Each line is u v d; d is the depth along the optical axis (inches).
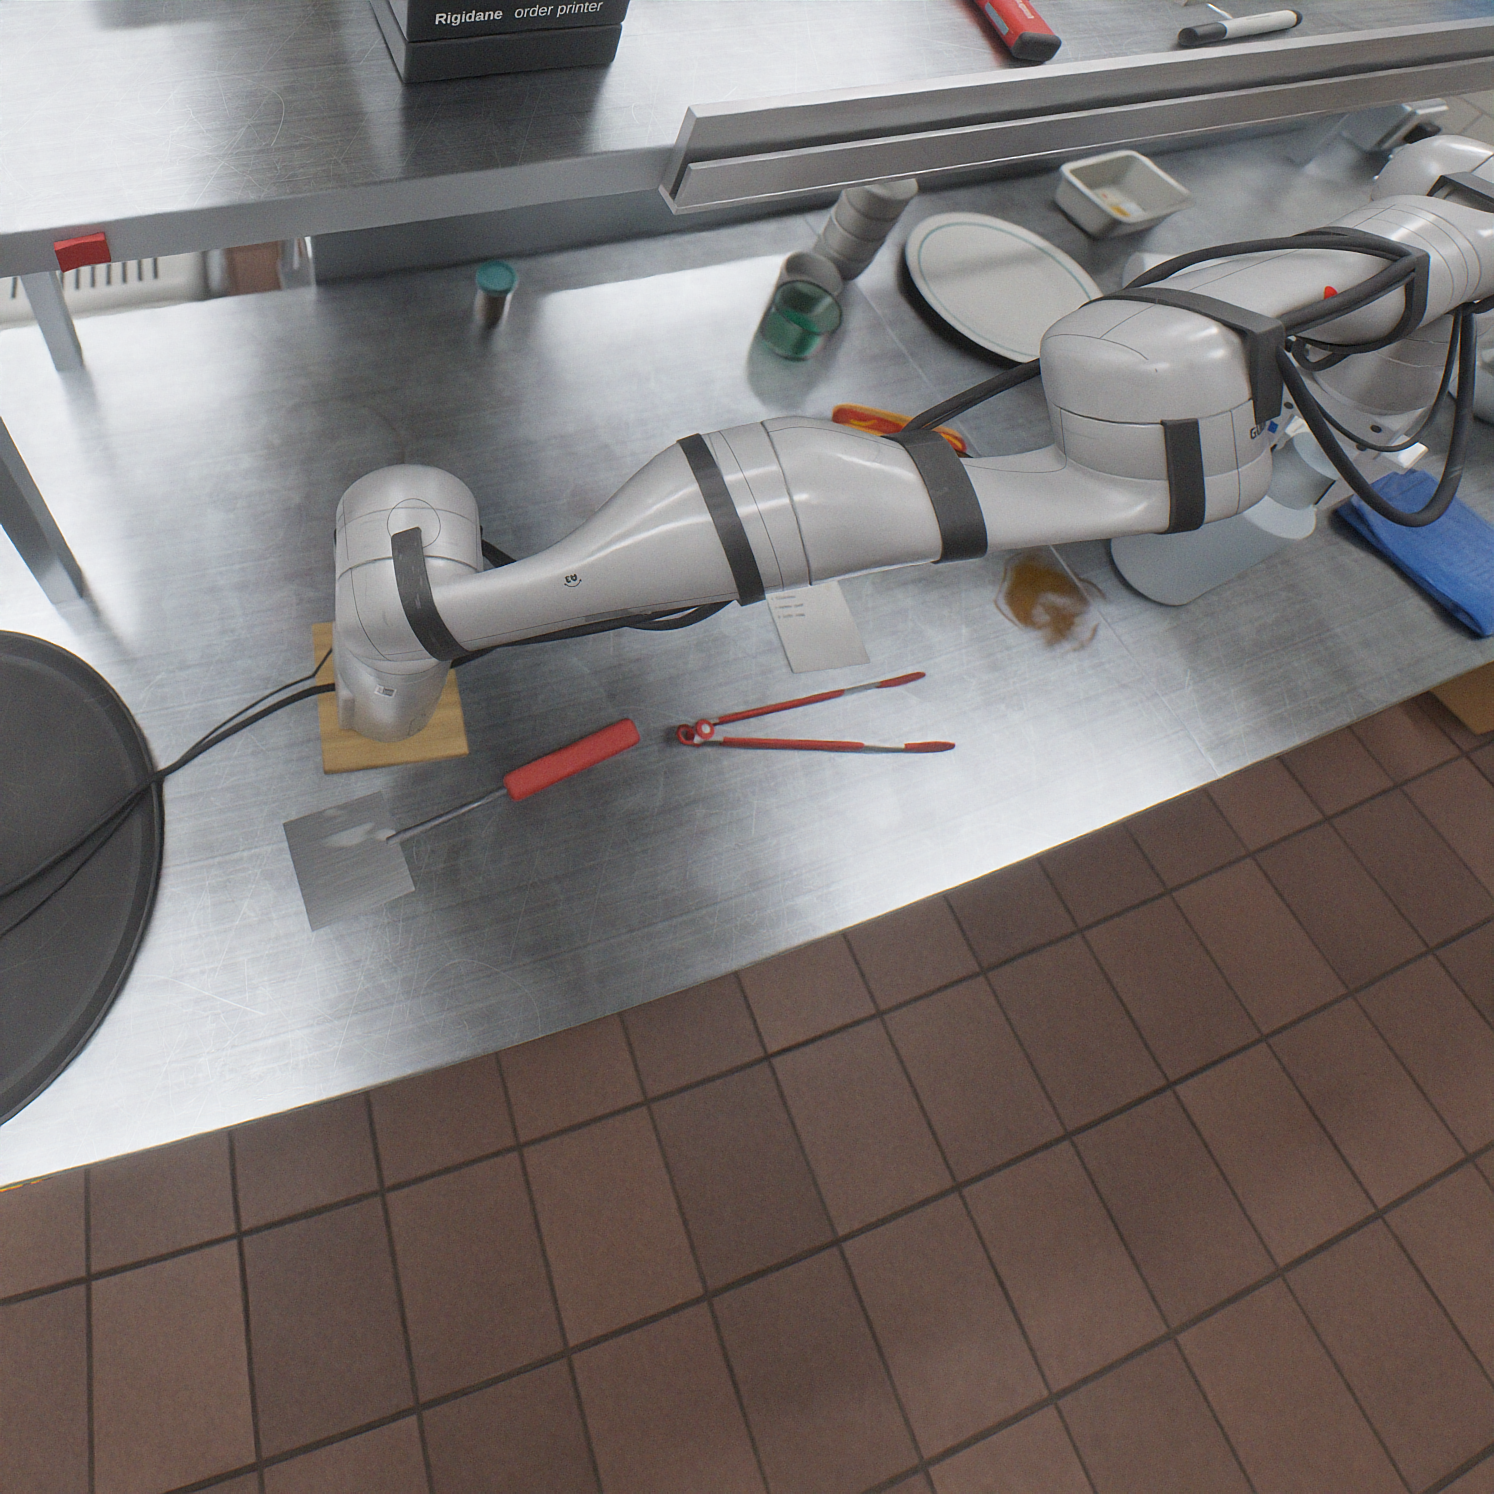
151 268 48.11
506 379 38.92
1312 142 51.31
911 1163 42.82
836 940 50.24
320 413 37.37
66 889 24.53
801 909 24.75
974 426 37.52
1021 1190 41.94
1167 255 42.26
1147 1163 42.55
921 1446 35.65
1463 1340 37.43
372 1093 44.91
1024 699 29.15
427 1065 22.06
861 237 41.57
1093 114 20.74
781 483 17.09
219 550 32.78
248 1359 37.55
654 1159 43.07
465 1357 37.75
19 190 17.57
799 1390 36.99
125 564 32.20
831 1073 45.64
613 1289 39.50
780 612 31.43
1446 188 18.45
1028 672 29.83
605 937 24.25
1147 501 15.40
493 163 18.63
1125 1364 37.32
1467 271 16.51
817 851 25.87
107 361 38.88
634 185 19.91
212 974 23.37
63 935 23.71
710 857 25.77
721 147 18.99
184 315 40.94
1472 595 31.03
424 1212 41.46
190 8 22.68
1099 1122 43.88
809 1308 38.97
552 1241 40.75
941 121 20.17
